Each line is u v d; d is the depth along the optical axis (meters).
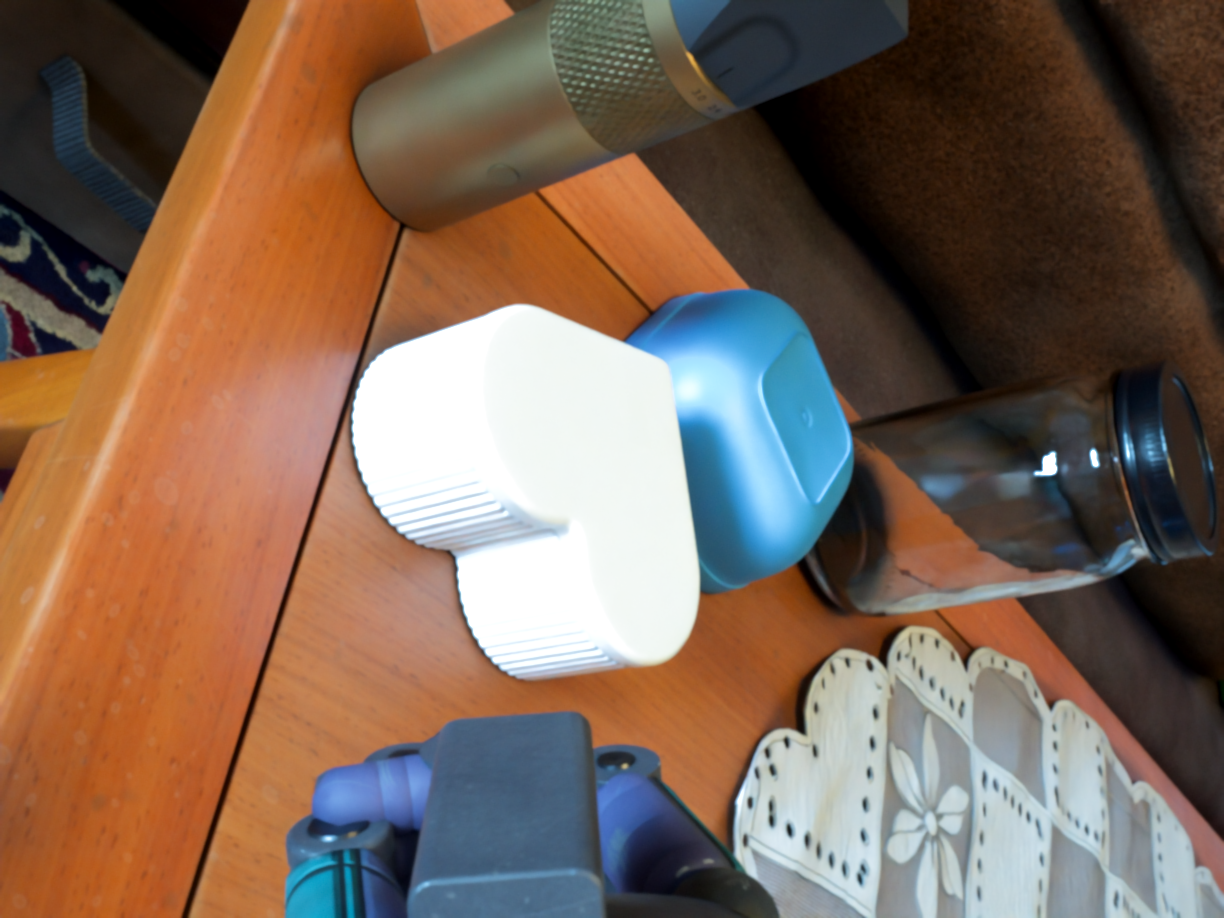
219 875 0.301
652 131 0.350
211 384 0.325
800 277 0.911
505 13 0.457
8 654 0.276
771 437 0.457
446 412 0.341
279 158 0.358
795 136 0.927
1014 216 0.907
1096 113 0.824
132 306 0.330
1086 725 0.811
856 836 0.540
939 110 0.837
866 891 0.534
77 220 0.831
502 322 0.349
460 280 0.411
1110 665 1.319
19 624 0.280
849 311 0.965
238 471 0.326
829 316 0.939
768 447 0.456
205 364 0.325
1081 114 0.822
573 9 0.341
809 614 0.552
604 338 0.387
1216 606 1.319
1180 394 0.513
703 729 0.471
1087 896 0.755
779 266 0.890
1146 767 0.895
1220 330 0.983
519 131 0.355
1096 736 0.811
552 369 0.363
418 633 0.366
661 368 0.409
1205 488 0.515
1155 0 0.745
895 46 0.798
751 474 0.454
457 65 0.362
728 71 0.332
